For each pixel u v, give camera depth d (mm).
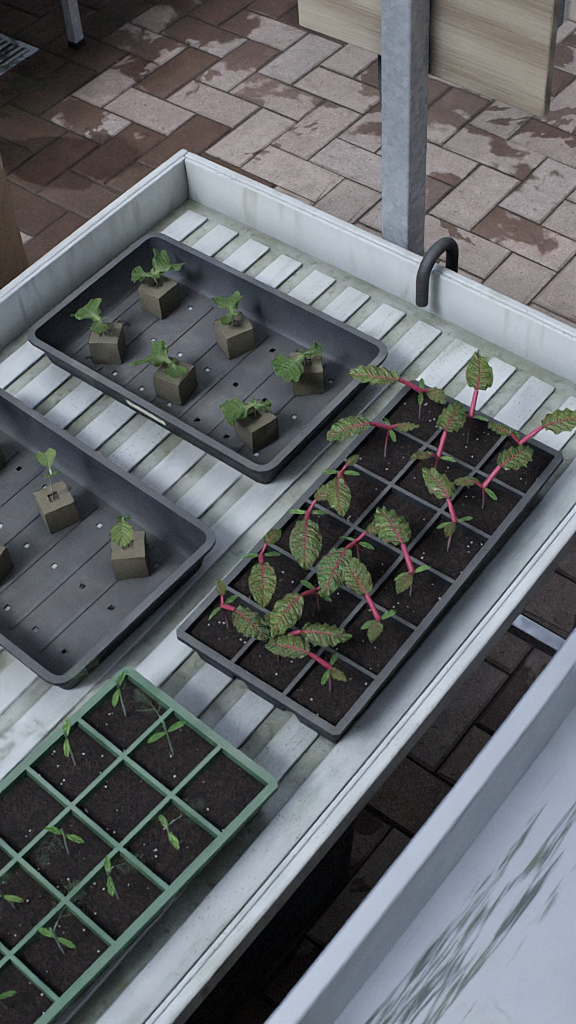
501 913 1037
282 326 1632
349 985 966
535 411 1542
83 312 1599
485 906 1042
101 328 1575
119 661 1365
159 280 1652
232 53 3289
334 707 1260
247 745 1298
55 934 1084
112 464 1456
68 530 1462
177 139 3073
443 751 2070
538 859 1062
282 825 1238
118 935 1130
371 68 3216
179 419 1556
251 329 1592
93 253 1710
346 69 3218
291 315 1611
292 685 1268
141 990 1146
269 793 1200
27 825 1199
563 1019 981
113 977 1159
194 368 1560
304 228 1702
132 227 1750
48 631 1383
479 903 1042
